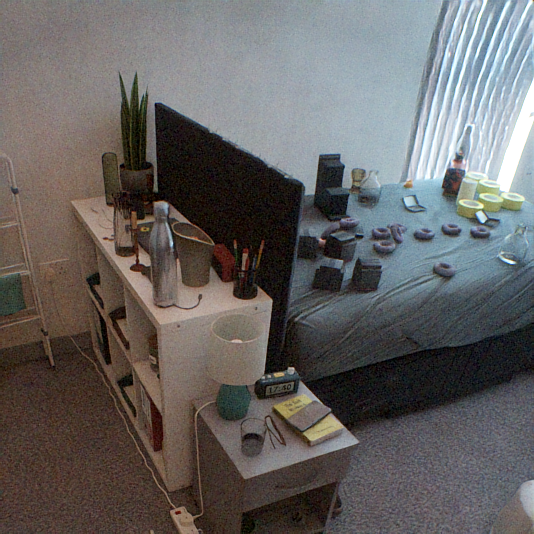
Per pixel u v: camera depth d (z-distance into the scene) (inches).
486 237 95.67
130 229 70.92
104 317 94.24
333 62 96.86
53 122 85.70
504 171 134.23
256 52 90.65
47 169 90.13
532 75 118.42
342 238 85.89
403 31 98.03
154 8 80.49
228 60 89.83
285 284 67.74
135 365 84.12
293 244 64.38
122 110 83.08
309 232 87.33
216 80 91.33
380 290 81.11
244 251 66.40
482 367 98.13
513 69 115.59
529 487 73.24
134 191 88.44
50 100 83.35
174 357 68.49
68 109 85.31
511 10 107.04
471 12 103.98
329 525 81.55
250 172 67.30
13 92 80.47
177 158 86.58
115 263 76.07
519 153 128.93
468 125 110.54
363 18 93.69
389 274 84.93
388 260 88.44
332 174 98.44
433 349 88.93
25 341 109.00
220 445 65.40
